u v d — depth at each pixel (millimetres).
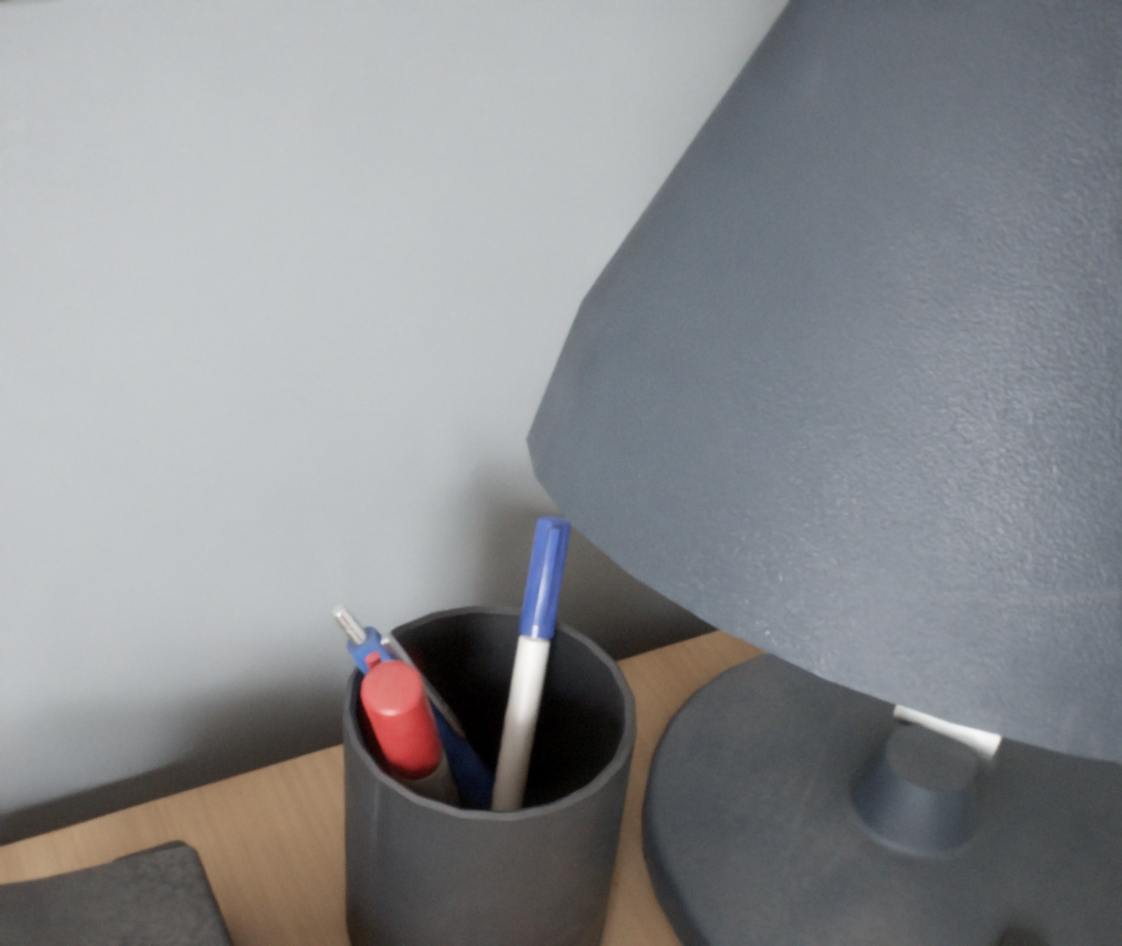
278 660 528
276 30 387
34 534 451
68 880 414
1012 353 178
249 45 386
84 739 512
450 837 389
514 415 503
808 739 510
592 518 212
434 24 404
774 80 206
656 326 208
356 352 460
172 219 407
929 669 183
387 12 397
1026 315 178
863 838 476
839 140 192
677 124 458
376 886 420
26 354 414
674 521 199
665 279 210
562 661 443
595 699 438
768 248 196
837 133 192
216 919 412
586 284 482
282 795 513
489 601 555
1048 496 177
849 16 196
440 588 540
